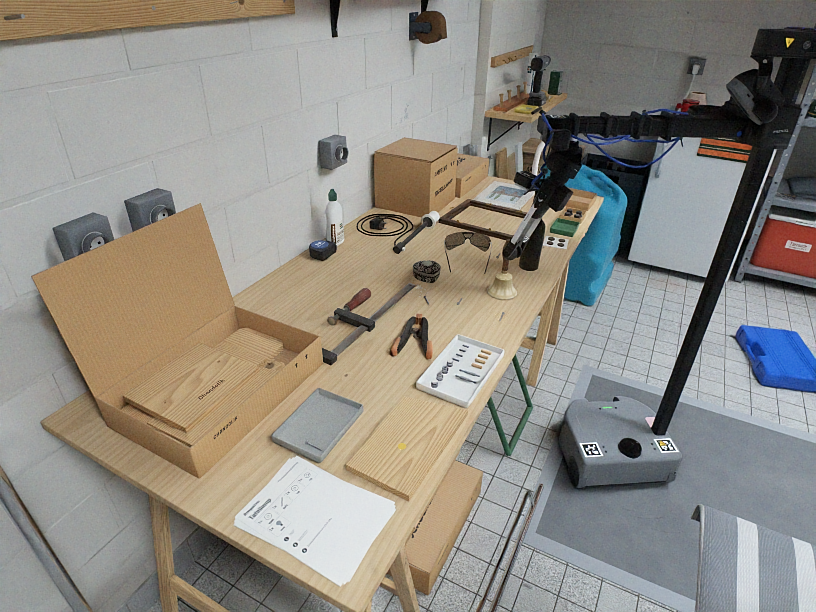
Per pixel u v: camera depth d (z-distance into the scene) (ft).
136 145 3.358
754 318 8.759
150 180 3.520
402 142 6.257
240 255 4.502
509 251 4.273
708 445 6.320
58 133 2.908
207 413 3.061
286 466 2.956
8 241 2.816
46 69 2.756
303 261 5.084
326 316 4.279
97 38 2.952
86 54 2.922
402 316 4.296
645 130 4.015
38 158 2.844
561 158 3.813
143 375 3.340
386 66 5.769
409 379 3.631
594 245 8.461
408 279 4.815
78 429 3.173
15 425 3.109
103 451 3.031
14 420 3.096
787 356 7.451
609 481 5.637
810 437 6.433
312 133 4.937
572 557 5.069
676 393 5.428
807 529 5.325
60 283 2.825
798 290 9.590
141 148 3.395
